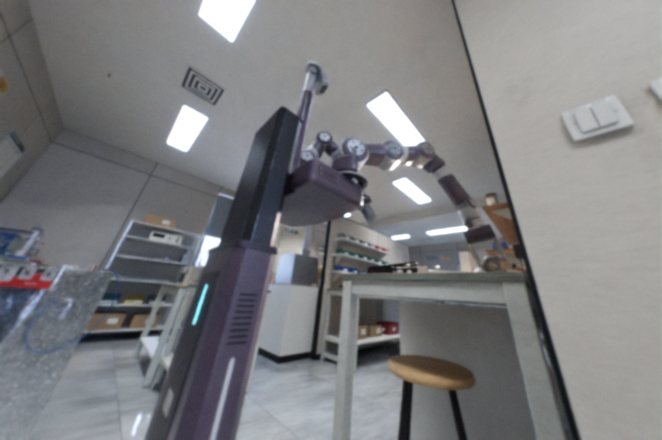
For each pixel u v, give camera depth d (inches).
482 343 35.35
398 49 74.86
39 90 93.78
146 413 54.17
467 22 32.59
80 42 80.23
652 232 14.12
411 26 68.30
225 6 65.73
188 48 79.53
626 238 14.76
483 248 279.52
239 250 18.31
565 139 19.10
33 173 116.00
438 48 73.69
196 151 141.09
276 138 24.52
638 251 14.22
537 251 17.66
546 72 22.24
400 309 46.76
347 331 33.81
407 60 78.10
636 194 15.17
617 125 16.84
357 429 54.05
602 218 15.86
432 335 40.71
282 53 78.86
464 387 26.41
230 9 66.36
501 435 30.35
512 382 31.48
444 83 85.33
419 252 337.11
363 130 112.63
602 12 20.73
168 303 144.27
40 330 34.22
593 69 19.56
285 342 101.43
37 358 34.13
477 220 30.26
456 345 37.63
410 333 43.51
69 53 84.53
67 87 99.99
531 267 17.55
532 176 19.78
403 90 89.44
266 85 91.72
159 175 156.90
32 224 112.05
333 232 137.93
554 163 19.01
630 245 14.54
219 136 125.27
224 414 14.63
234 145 132.26
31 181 114.93
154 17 70.93
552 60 22.26
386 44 73.65
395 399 71.65
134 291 133.81
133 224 136.13
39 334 34.14
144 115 113.53
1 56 70.03
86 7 69.63
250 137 124.18
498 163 22.17
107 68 89.46
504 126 23.16
